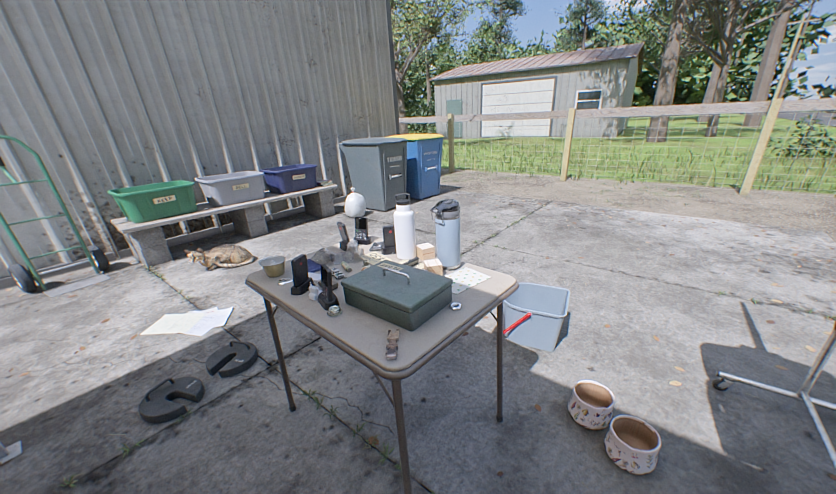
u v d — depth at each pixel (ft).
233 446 4.127
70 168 9.079
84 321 7.001
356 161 13.955
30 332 6.689
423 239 10.963
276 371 5.355
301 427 4.348
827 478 3.508
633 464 3.537
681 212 12.713
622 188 17.050
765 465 3.659
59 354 5.985
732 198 14.358
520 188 18.027
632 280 7.762
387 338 2.513
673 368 5.080
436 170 16.400
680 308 6.598
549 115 18.911
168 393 4.805
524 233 11.134
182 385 4.929
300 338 6.155
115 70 9.377
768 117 13.587
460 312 2.867
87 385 5.223
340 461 3.891
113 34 9.116
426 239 10.952
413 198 16.720
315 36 13.652
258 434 4.274
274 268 3.608
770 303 6.641
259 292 3.463
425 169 15.717
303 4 12.973
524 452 3.908
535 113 19.339
